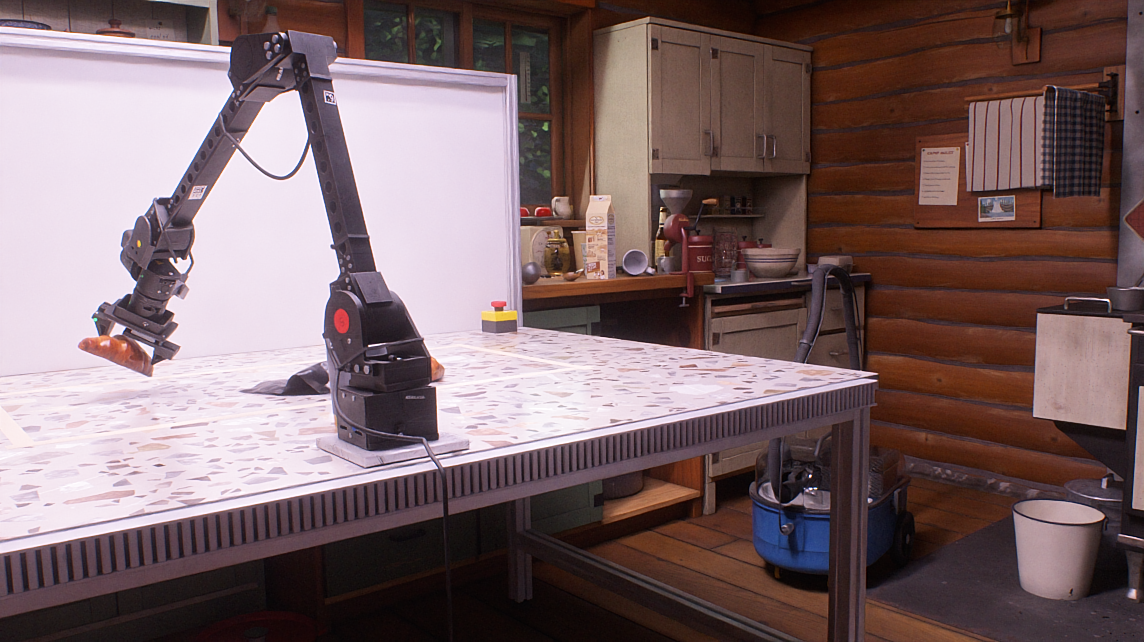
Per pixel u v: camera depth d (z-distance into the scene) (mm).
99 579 871
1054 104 2840
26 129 1810
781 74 3908
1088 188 2999
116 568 883
